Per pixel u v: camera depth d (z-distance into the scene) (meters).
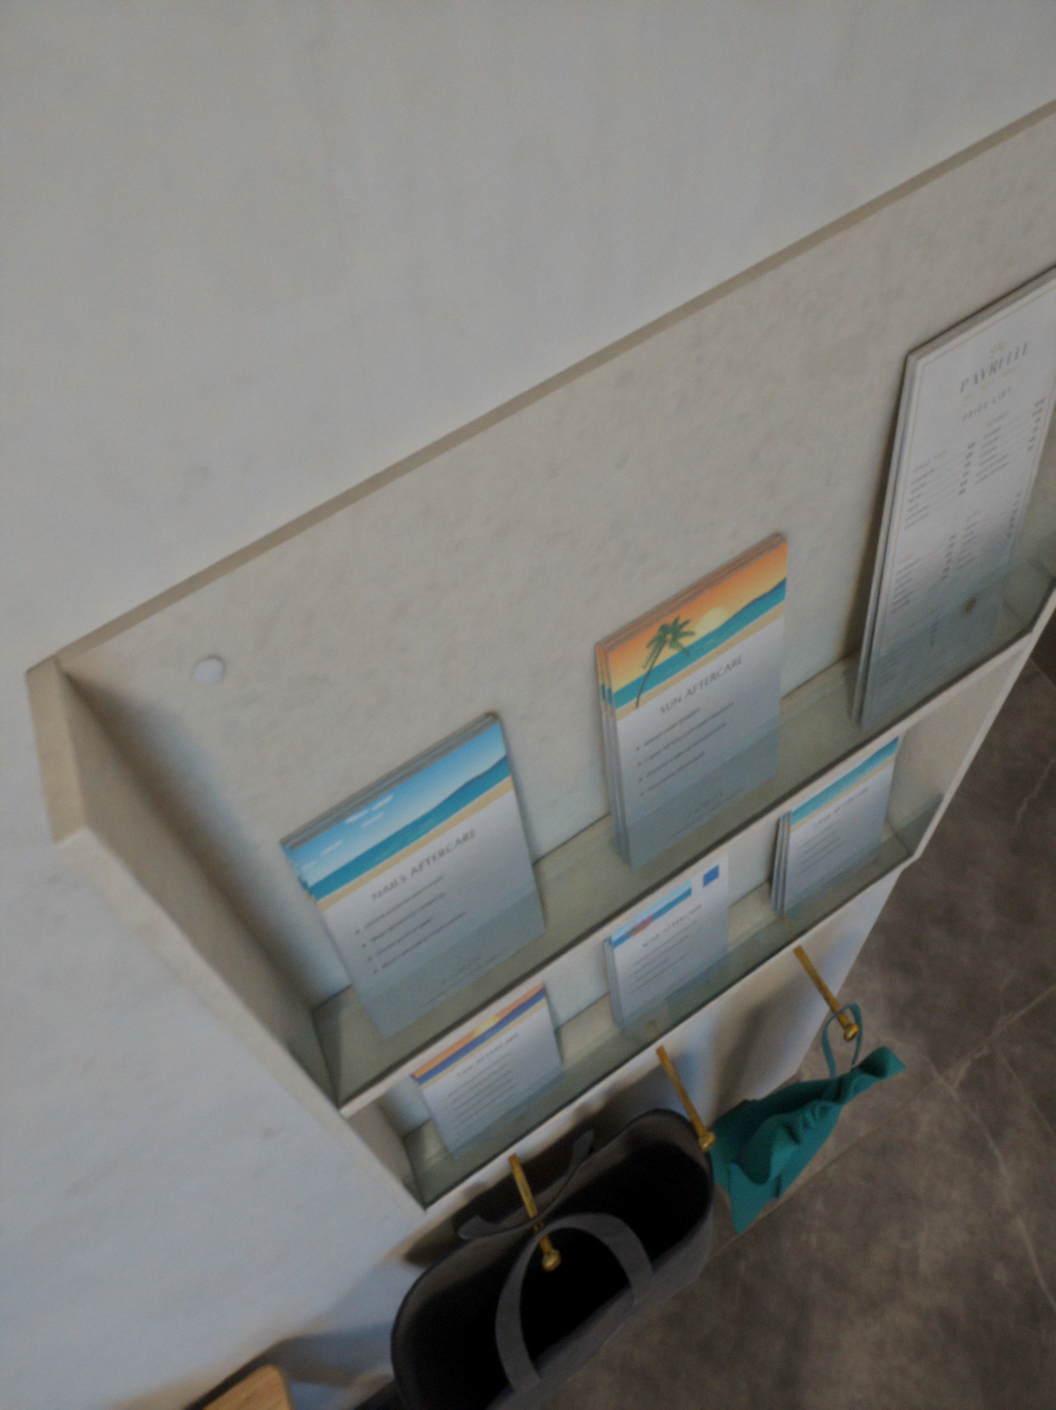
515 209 0.265
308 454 0.282
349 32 0.213
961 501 0.468
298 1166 0.670
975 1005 1.773
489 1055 0.658
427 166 0.243
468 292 0.274
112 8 0.188
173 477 0.263
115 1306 0.659
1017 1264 1.571
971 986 1.790
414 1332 1.003
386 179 0.240
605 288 0.300
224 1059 0.505
